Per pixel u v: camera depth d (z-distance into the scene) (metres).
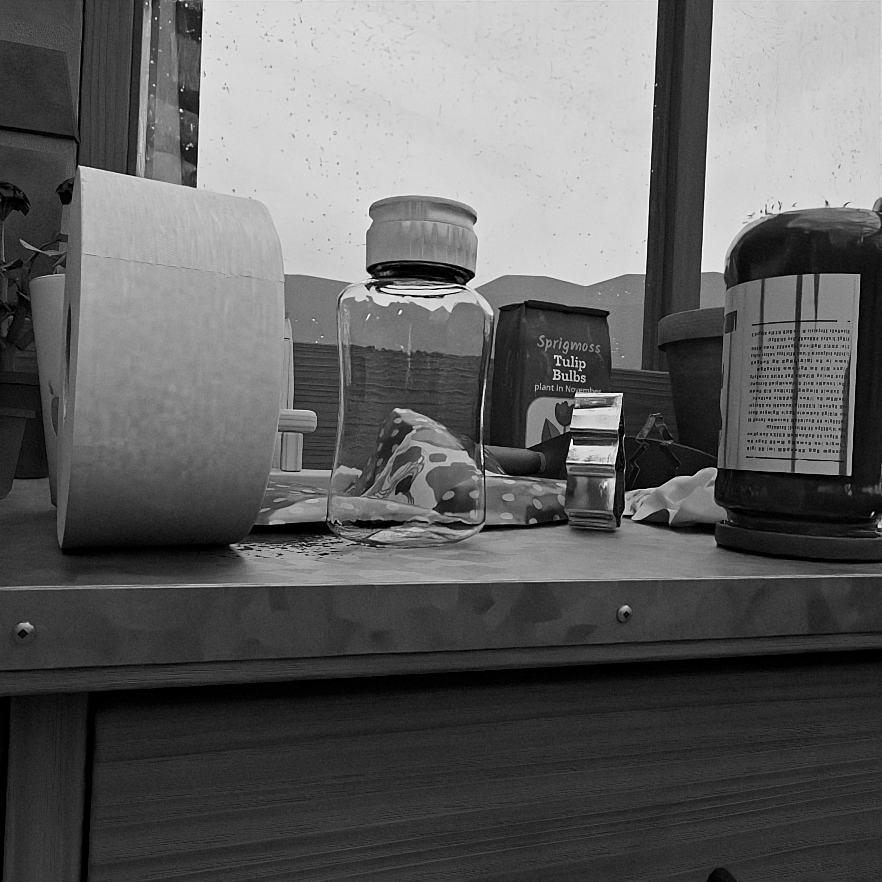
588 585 0.254
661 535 0.396
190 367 0.228
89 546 0.257
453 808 0.275
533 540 0.350
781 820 0.321
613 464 0.389
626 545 0.347
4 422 0.373
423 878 0.272
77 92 0.764
